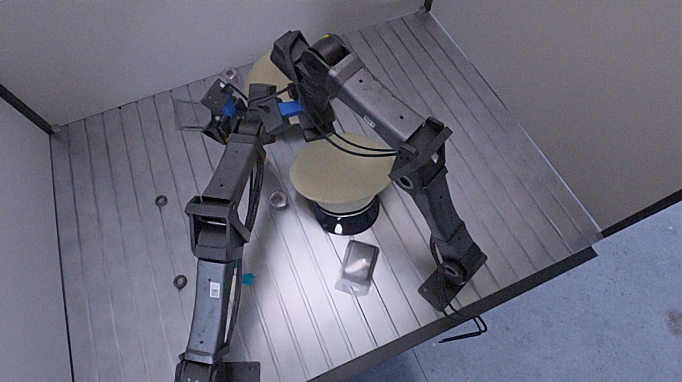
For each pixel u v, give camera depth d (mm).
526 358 1561
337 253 905
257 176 774
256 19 1052
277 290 880
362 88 577
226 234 663
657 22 625
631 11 659
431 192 636
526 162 1010
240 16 1023
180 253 910
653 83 670
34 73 917
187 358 664
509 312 1645
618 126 771
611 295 1668
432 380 1532
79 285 878
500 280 870
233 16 1014
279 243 918
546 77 906
